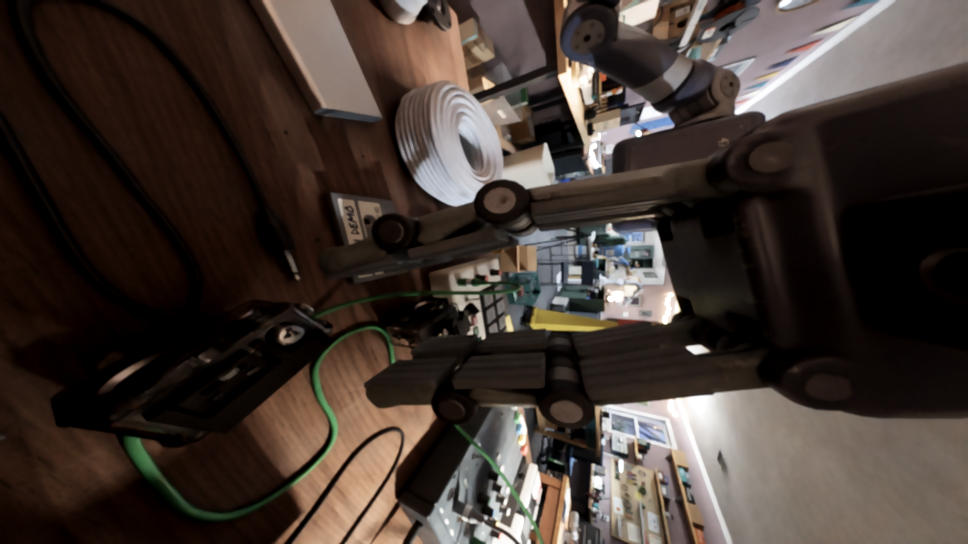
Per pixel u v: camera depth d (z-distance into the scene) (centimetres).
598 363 7.4
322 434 19.2
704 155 49.6
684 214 7.4
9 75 9.1
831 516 176.1
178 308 12.7
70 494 10.2
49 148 9.8
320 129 18.9
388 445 25.0
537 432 341.2
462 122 27.8
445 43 33.2
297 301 17.6
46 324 9.8
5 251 9.1
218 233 14.0
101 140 10.6
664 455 435.3
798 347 5.1
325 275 7.9
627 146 55.3
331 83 18.2
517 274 265.2
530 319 283.3
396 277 25.8
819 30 163.4
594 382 6.4
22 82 9.3
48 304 9.8
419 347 11.0
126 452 11.4
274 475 16.5
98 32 10.7
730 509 320.0
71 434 10.2
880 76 146.4
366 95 20.8
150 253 12.0
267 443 16.1
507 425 42.1
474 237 6.4
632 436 476.4
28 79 9.4
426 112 23.1
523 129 197.1
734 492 310.3
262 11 15.0
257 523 15.7
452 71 34.8
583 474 418.3
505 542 45.4
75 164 10.3
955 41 114.7
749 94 253.8
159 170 12.2
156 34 11.8
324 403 18.9
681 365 6.2
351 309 21.3
